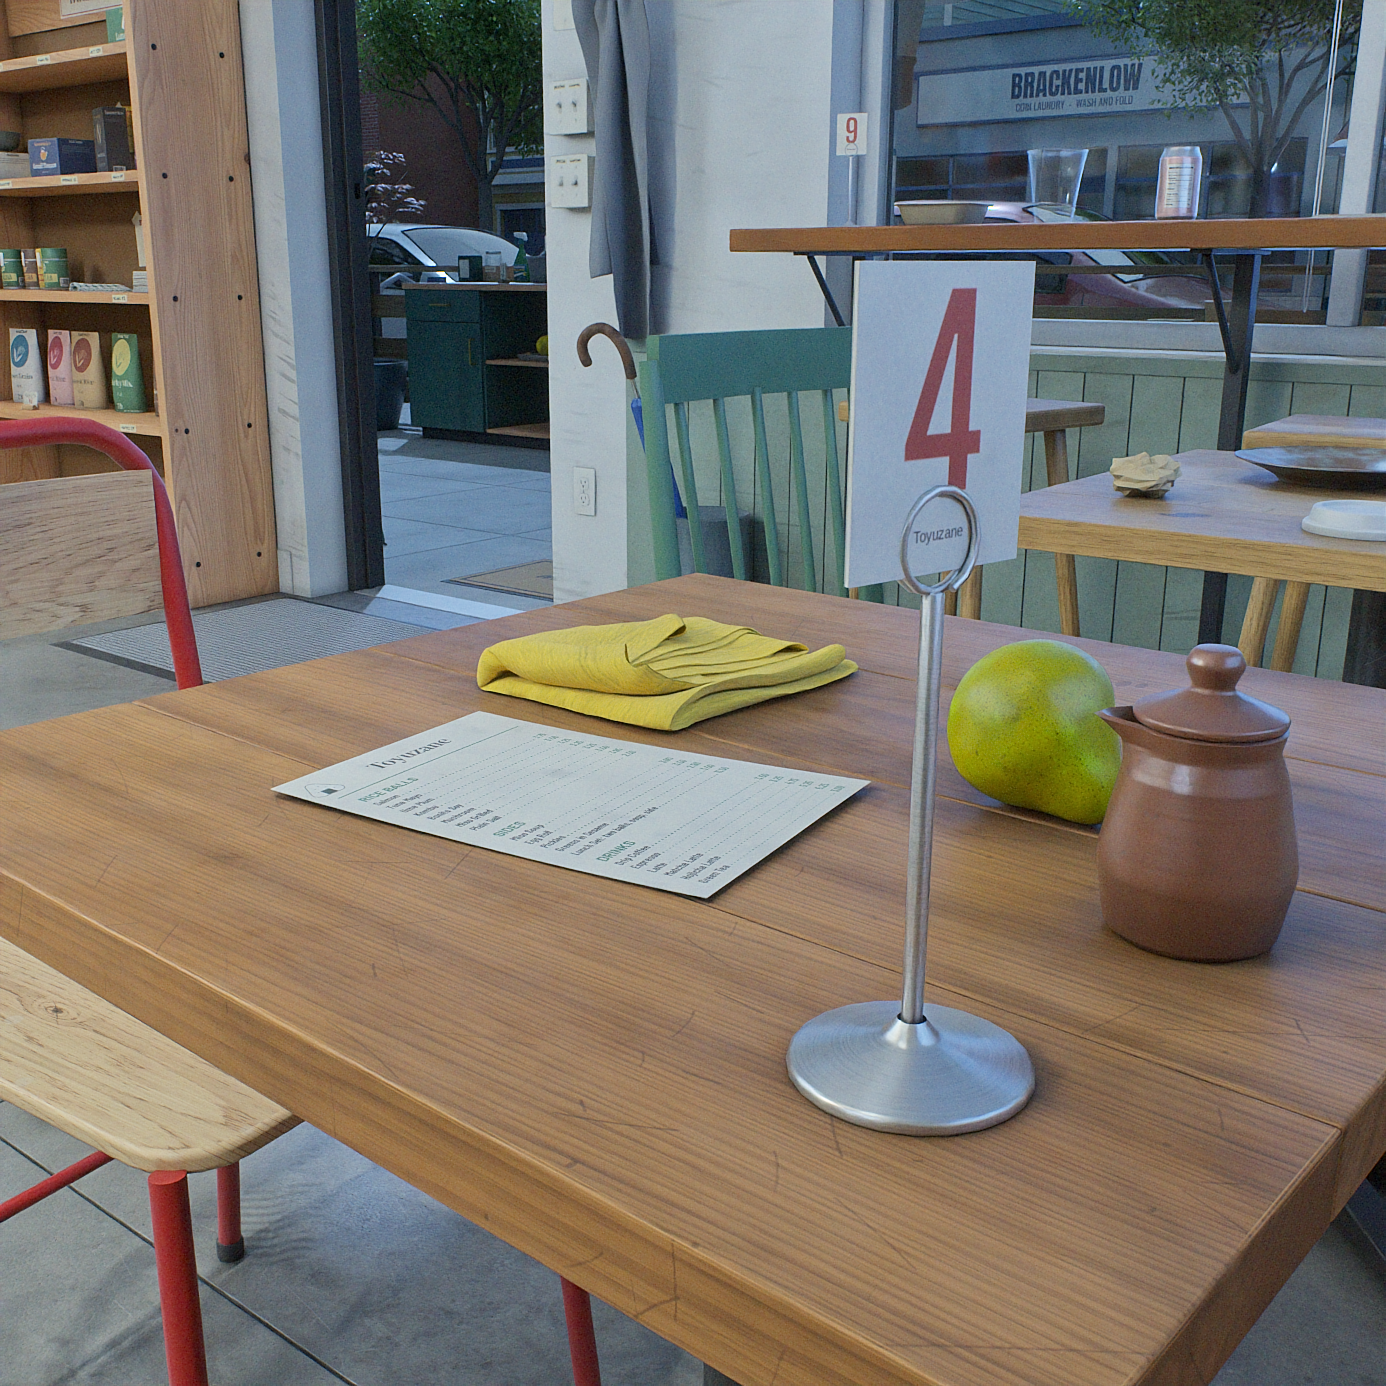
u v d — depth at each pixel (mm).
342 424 4462
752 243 2840
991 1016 448
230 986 467
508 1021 445
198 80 4086
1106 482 1545
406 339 9379
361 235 4370
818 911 520
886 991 463
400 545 5342
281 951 490
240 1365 1363
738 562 1828
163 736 714
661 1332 356
